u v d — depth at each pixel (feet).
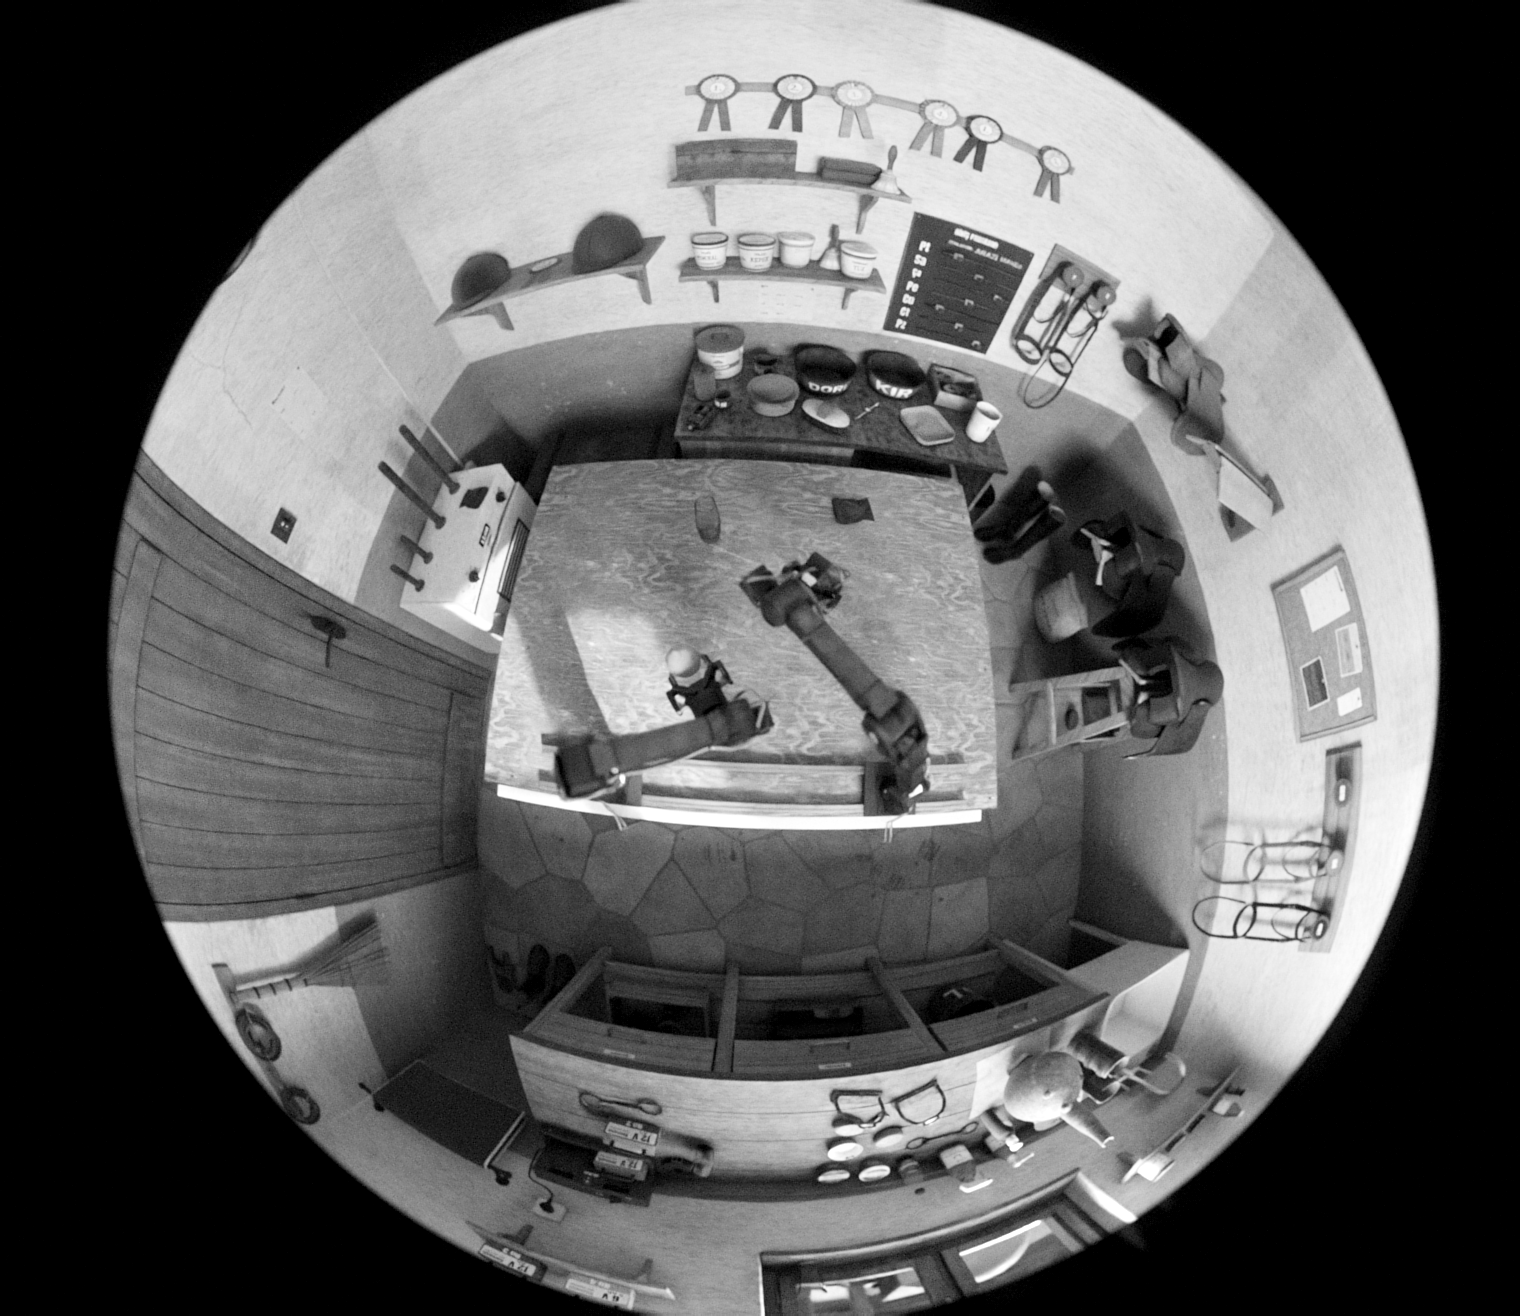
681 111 1.177
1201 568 3.351
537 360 4.129
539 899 4.916
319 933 1.556
